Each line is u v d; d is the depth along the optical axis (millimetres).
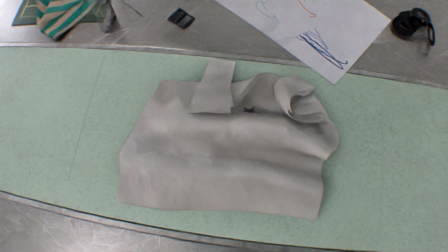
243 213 576
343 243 546
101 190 604
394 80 647
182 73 676
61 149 637
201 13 728
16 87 696
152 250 565
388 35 684
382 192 570
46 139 646
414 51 667
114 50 707
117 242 572
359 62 664
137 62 692
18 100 683
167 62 687
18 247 574
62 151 635
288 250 550
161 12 736
